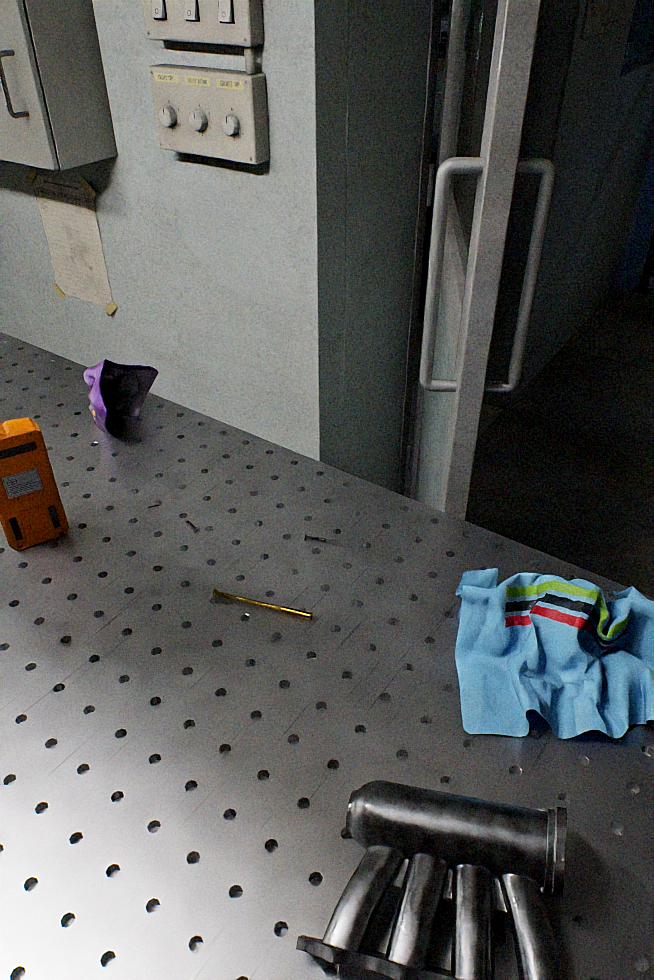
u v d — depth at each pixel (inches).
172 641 33.94
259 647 33.62
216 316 62.68
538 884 22.98
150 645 33.75
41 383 54.06
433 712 30.72
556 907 24.48
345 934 22.37
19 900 24.76
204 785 28.11
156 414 50.38
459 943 21.84
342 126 50.50
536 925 21.85
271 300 58.11
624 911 24.36
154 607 35.94
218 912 24.41
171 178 57.53
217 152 51.47
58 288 73.29
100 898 24.80
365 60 50.12
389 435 75.79
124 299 68.64
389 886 23.65
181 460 46.15
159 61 52.45
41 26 50.61
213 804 27.49
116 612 35.44
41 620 35.36
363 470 73.30
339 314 58.86
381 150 55.75
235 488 43.47
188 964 23.17
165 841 26.36
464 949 21.67
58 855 25.98
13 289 78.58
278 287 56.99
